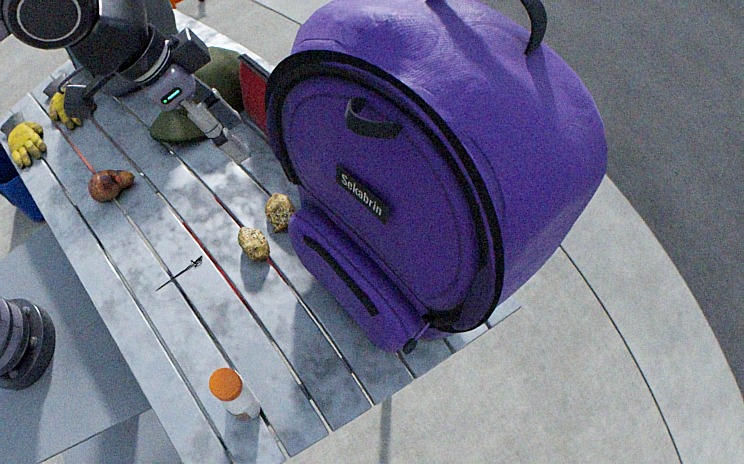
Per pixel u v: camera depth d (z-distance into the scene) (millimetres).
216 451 543
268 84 247
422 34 131
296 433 502
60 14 146
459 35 120
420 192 201
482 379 912
